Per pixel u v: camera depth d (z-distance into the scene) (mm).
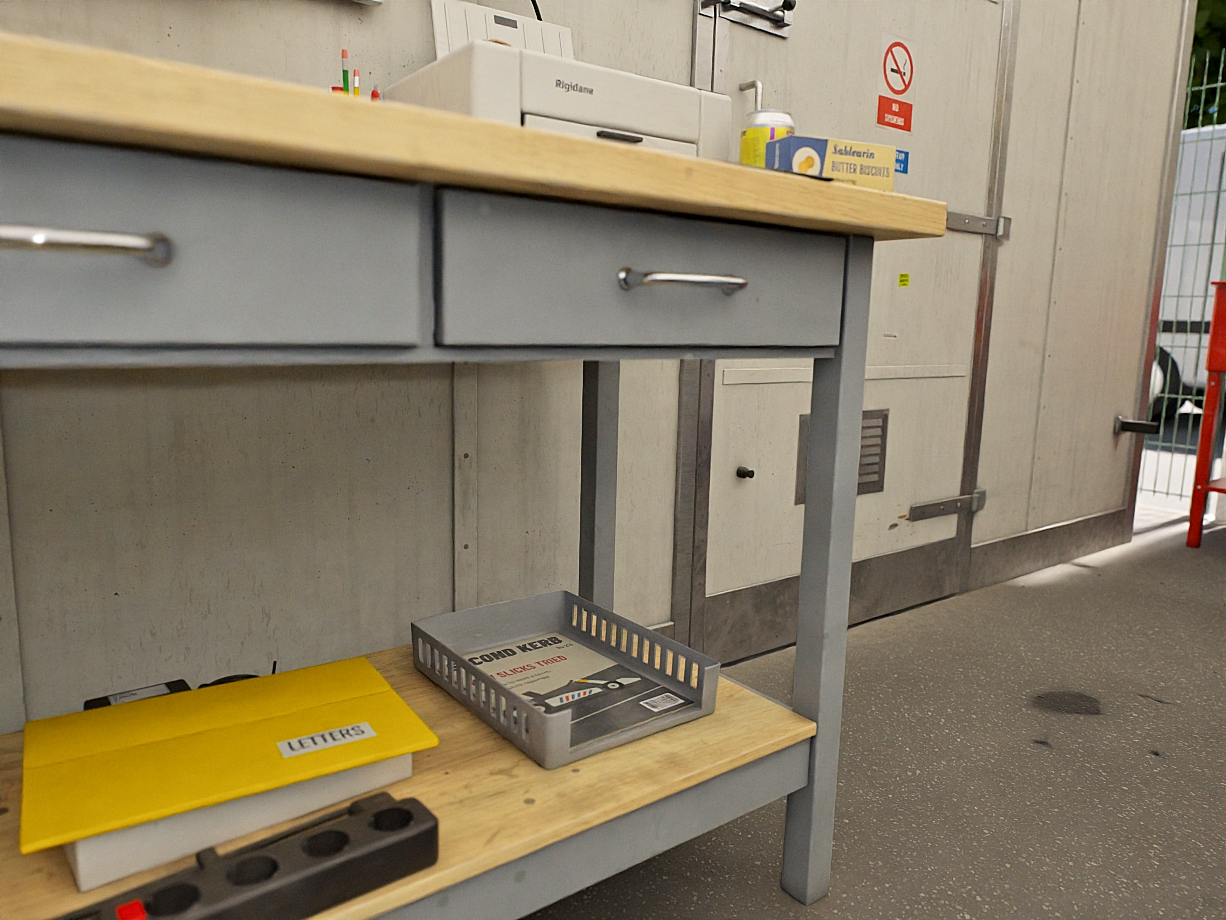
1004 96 2156
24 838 681
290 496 1229
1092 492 2793
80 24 1006
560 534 1526
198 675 1186
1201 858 1201
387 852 719
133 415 1094
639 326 788
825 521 1011
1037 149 2306
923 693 1719
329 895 690
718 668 1048
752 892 1105
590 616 1264
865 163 948
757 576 1844
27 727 858
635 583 1649
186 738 846
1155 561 2755
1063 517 2693
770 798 1020
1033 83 2250
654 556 1669
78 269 521
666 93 1043
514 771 913
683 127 1064
